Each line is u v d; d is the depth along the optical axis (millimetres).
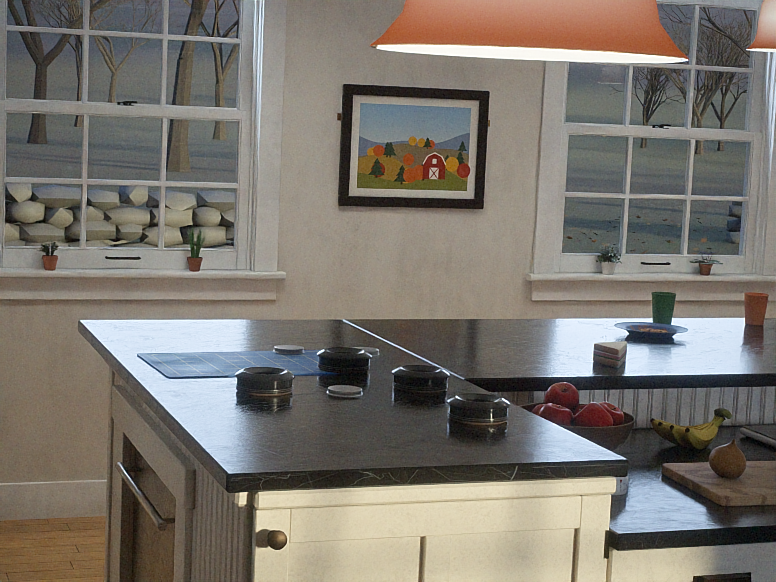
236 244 6125
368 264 6265
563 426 3201
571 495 2696
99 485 6006
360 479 2556
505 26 810
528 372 3562
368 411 3031
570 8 816
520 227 6463
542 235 6481
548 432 2912
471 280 6421
